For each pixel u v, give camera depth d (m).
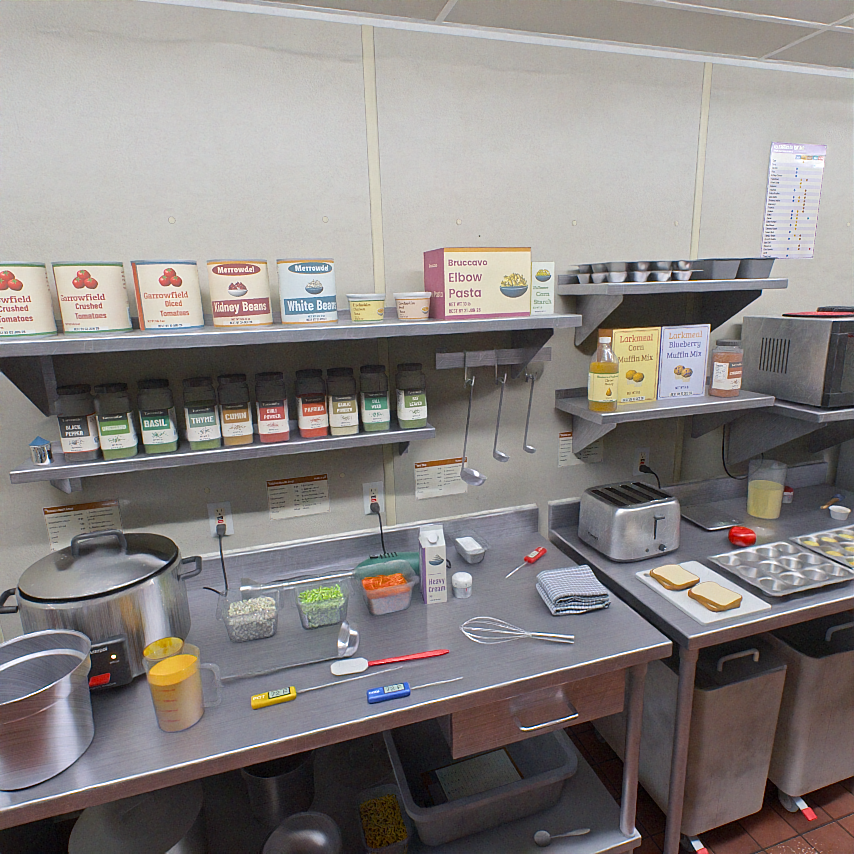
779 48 1.933
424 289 1.766
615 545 1.888
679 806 1.685
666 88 1.955
